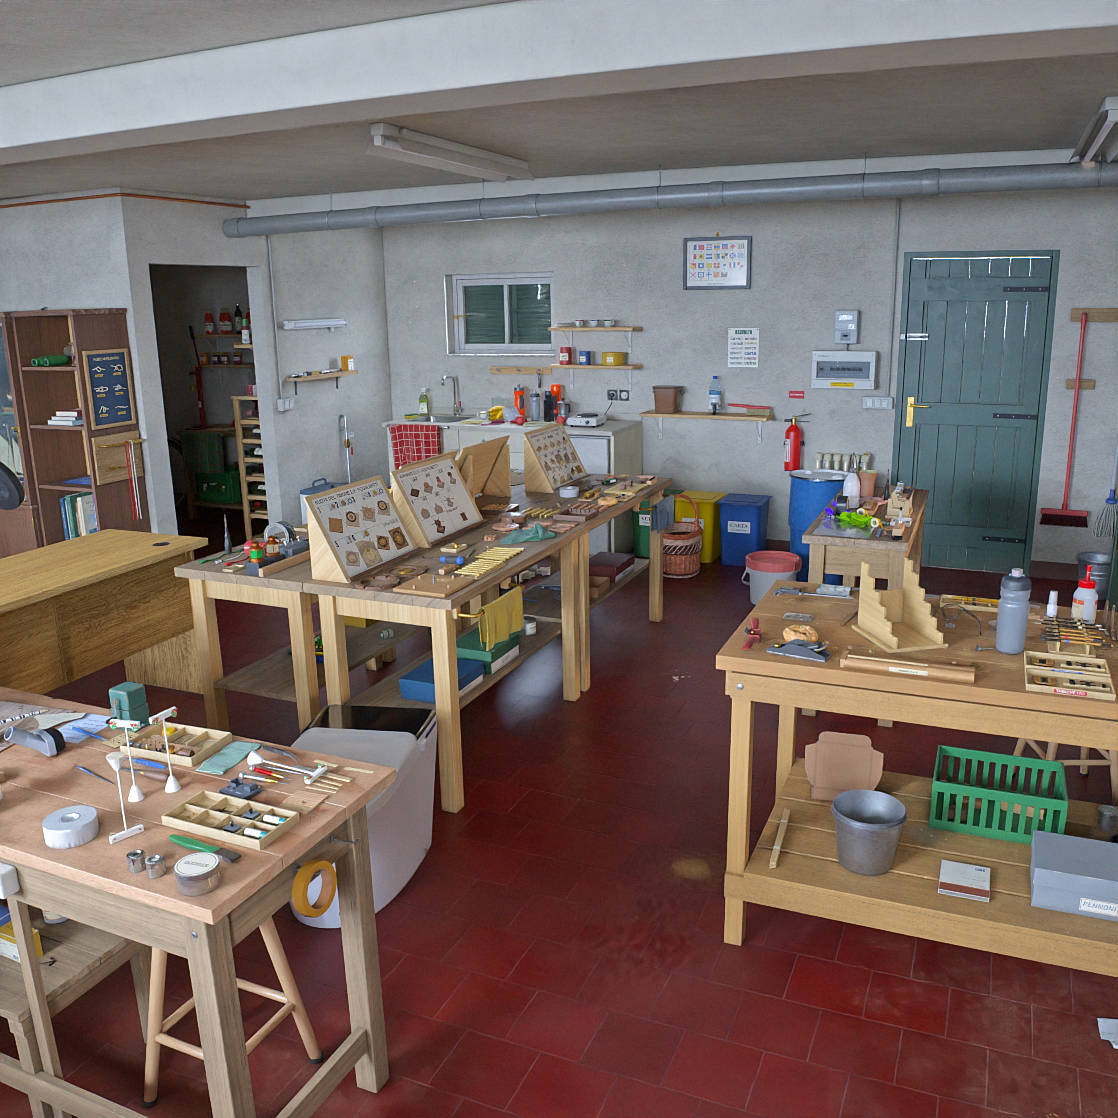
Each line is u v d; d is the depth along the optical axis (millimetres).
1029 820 2858
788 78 2961
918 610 2632
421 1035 2401
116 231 5292
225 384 8424
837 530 4095
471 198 5506
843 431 6496
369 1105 2184
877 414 6385
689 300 6688
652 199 4892
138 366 5457
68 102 2704
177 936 1708
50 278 5566
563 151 4396
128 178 4907
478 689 3687
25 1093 2207
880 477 6473
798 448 6542
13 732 2114
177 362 8577
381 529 3674
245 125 2648
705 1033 2394
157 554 4088
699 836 3294
